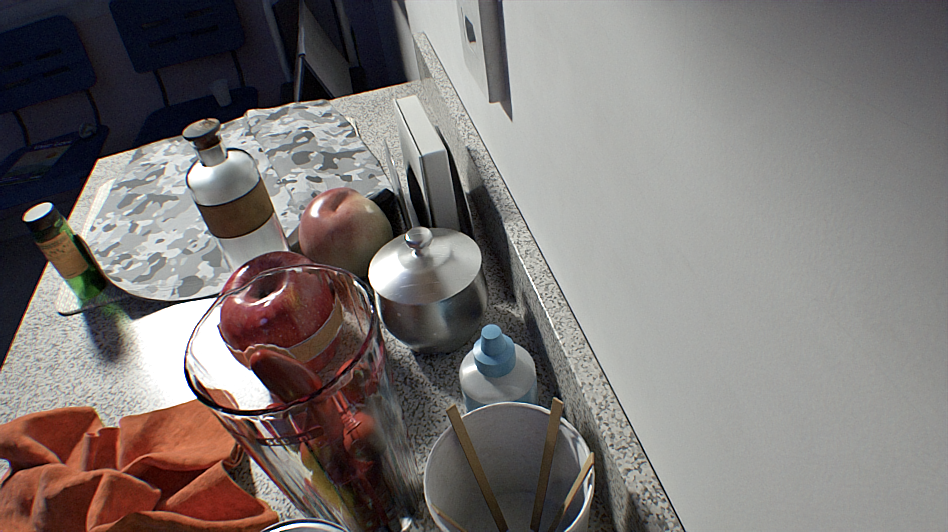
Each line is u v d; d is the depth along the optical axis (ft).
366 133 2.431
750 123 0.489
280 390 1.001
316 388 1.034
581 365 1.150
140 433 1.359
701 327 0.681
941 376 0.348
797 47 0.406
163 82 7.096
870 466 0.436
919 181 0.332
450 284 1.346
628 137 0.750
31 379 1.588
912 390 0.376
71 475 1.174
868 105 0.357
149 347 1.637
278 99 7.659
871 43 0.340
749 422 0.619
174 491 1.268
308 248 1.635
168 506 1.207
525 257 1.402
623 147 0.774
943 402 0.350
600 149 0.860
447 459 0.998
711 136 0.556
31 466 1.281
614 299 0.972
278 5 4.486
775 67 0.437
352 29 6.700
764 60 0.447
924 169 0.326
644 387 0.931
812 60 0.395
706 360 0.689
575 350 1.179
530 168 1.316
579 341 1.195
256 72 7.350
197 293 1.780
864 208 0.384
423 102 2.586
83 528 1.153
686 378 0.759
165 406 1.470
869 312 0.403
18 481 1.253
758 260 0.531
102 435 1.367
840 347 0.444
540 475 1.044
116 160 2.552
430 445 1.315
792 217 0.466
